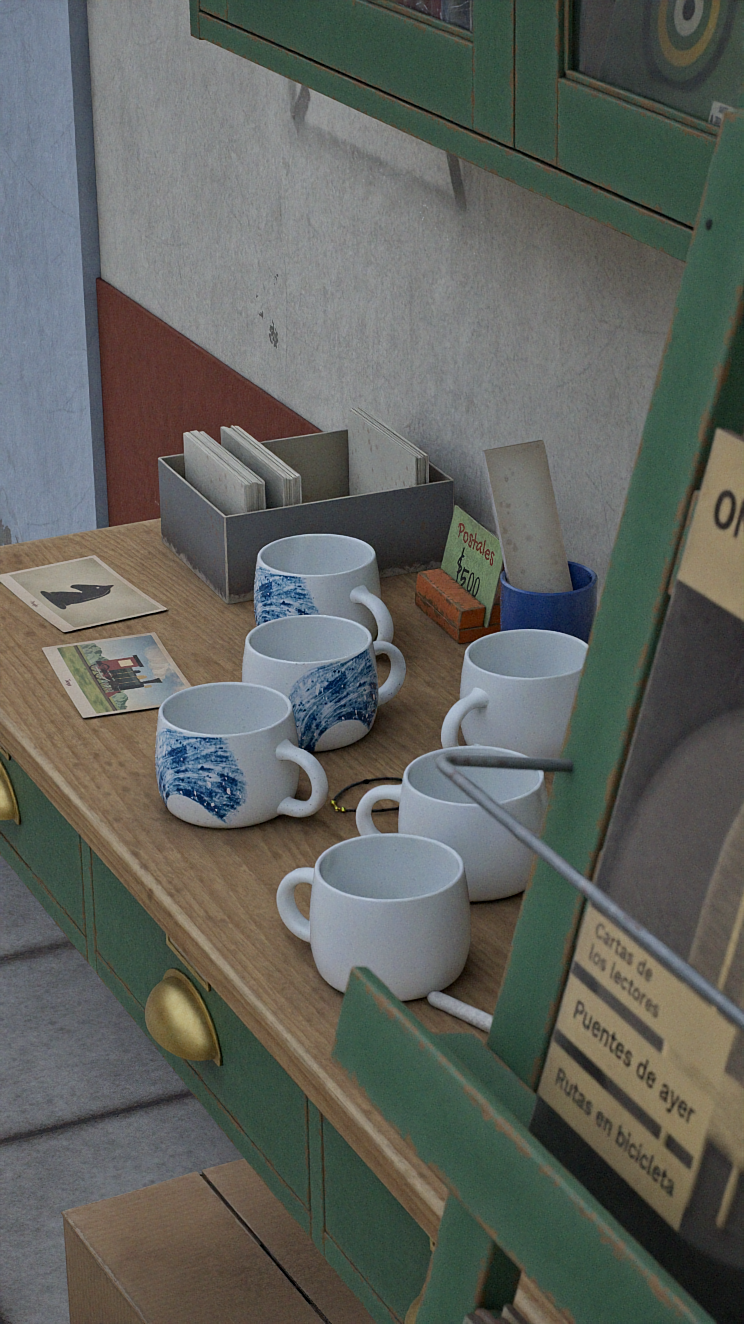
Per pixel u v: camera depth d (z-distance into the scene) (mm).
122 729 2252
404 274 2624
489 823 1958
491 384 2507
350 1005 1178
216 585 2496
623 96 1806
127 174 3218
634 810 1090
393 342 2671
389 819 2104
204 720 2154
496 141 1969
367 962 1847
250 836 2083
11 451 3719
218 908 1986
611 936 1097
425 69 2036
